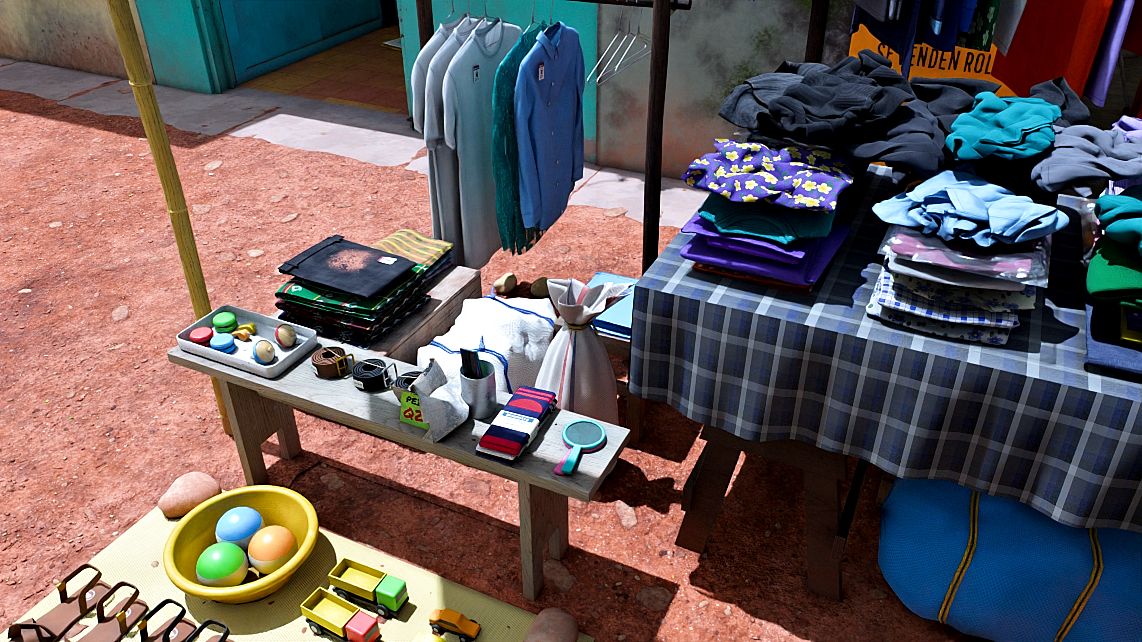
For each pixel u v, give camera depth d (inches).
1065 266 67.35
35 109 188.24
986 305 57.68
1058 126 64.71
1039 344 58.44
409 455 93.39
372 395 76.30
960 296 58.65
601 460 69.00
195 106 188.62
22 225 140.93
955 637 73.47
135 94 75.72
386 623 74.97
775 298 63.68
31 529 84.70
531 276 125.58
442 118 97.39
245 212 144.29
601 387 83.28
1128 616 62.93
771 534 83.35
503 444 68.23
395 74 207.09
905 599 71.85
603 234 136.40
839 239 67.88
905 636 73.65
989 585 66.16
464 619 73.64
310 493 88.53
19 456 93.61
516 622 74.96
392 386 72.13
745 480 89.68
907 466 61.07
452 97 94.43
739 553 81.42
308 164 161.35
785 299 63.55
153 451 94.24
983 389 57.02
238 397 83.11
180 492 84.95
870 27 88.40
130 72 74.56
